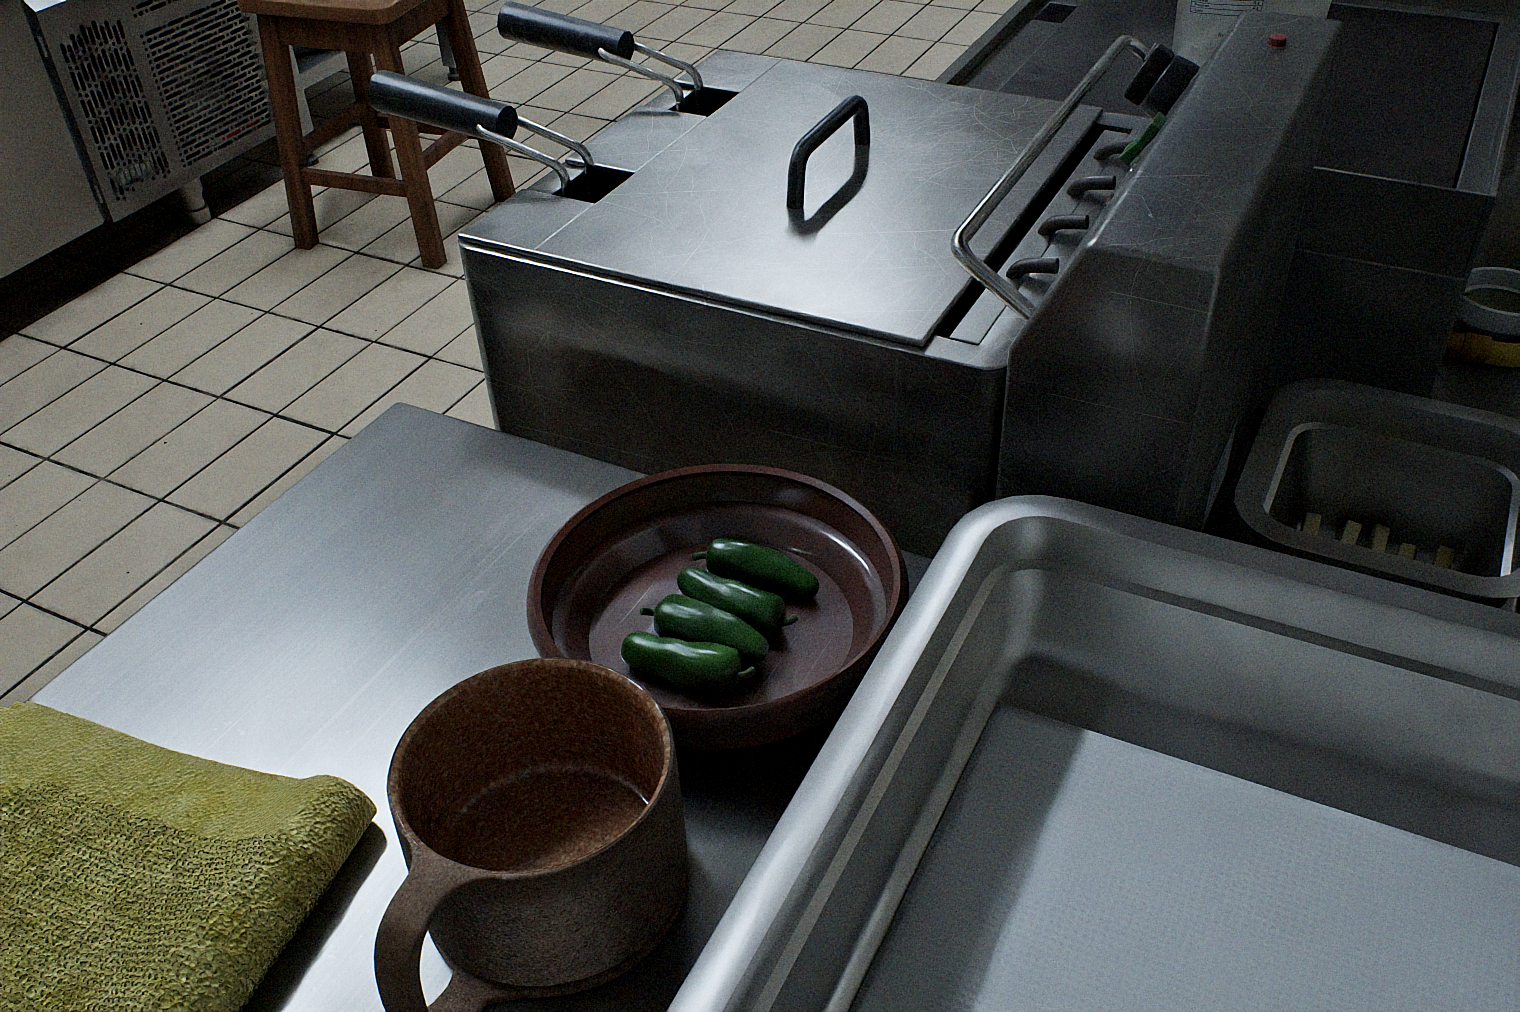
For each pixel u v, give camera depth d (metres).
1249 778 0.510
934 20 3.596
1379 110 1.023
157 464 2.151
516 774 0.510
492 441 0.703
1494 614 0.484
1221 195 0.572
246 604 0.611
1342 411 0.837
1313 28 0.719
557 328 0.717
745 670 0.539
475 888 0.416
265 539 0.647
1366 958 0.447
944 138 0.788
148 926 0.461
